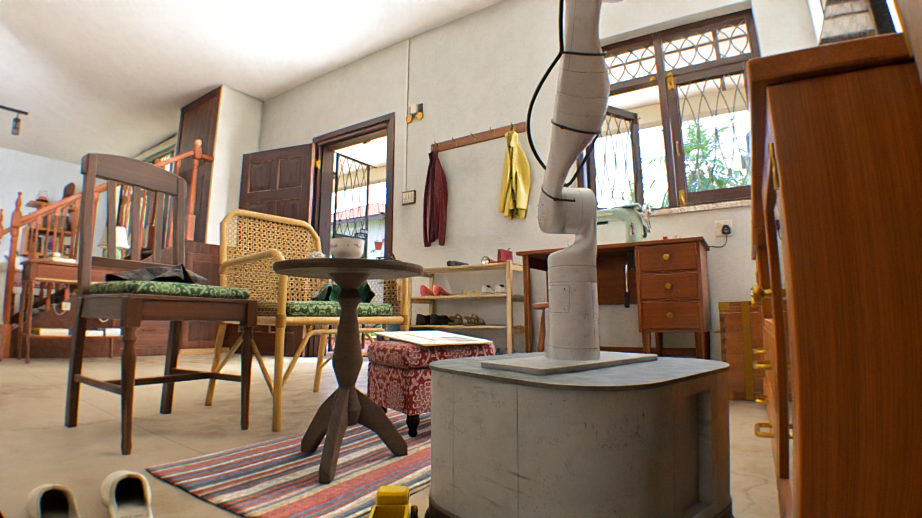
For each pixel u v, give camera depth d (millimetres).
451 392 769
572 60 740
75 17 3383
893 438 310
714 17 2758
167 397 1658
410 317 3249
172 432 1403
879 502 306
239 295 1530
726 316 2018
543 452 607
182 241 1756
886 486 306
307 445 1245
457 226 3501
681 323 2177
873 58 338
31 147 6157
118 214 7342
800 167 373
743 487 945
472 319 3326
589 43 714
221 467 1087
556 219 857
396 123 3985
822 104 367
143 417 1578
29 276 2912
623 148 3319
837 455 330
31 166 6424
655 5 2879
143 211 3980
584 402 590
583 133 783
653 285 2269
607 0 717
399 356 1467
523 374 706
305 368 3327
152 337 3954
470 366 818
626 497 568
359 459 1203
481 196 3418
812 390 348
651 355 895
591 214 856
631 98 4878
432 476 806
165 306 1281
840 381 338
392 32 3943
